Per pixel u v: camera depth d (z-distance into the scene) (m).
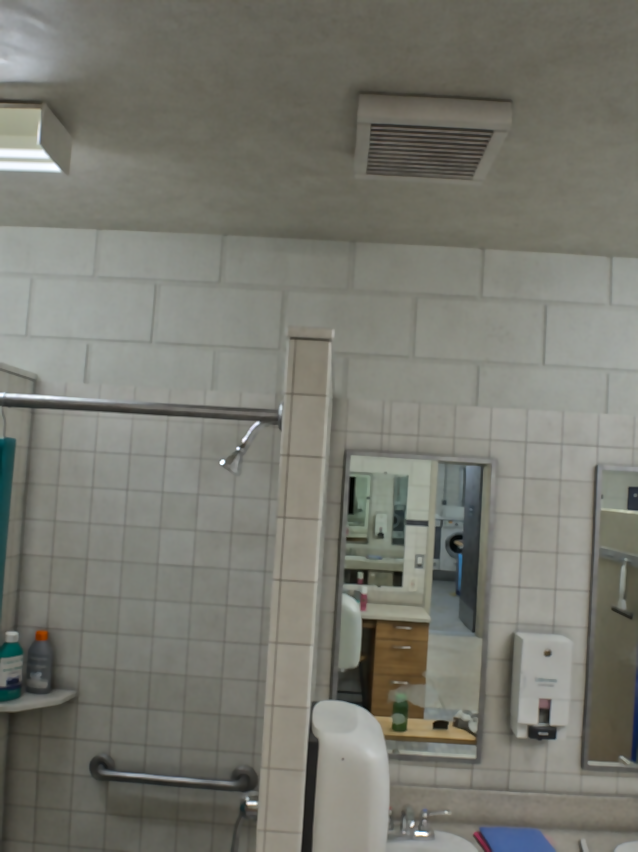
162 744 2.200
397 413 2.246
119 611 2.228
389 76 1.332
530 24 1.148
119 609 2.229
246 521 2.236
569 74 1.282
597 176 1.696
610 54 1.212
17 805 2.199
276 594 1.290
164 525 2.241
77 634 2.227
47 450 2.265
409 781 2.175
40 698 2.110
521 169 1.690
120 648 2.221
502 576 2.207
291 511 1.298
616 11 1.098
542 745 2.172
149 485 2.250
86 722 2.210
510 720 2.166
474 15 1.137
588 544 2.207
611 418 2.229
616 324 2.255
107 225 2.271
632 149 1.548
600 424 2.228
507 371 2.254
